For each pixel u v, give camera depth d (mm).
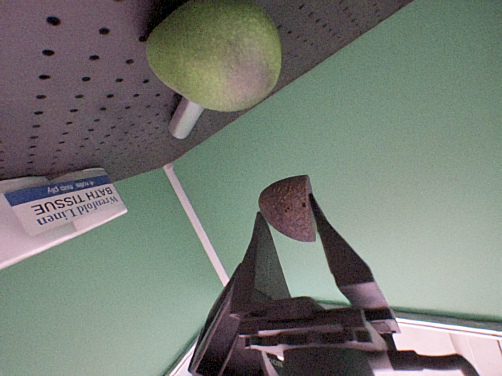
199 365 179
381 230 435
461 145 323
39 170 293
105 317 535
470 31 279
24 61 125
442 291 412
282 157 499
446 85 309
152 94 229
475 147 316
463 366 109
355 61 358
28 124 184
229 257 763
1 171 246
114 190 413
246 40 107
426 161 354
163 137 404
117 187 631
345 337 111
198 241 785
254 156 543
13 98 149
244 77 117
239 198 627
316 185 478
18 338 427
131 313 577
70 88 164
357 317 112
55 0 102
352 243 480
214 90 123
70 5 107
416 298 445
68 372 465
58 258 499
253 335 138
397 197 397
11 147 207
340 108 396
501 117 291
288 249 593
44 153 250
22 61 124
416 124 344
